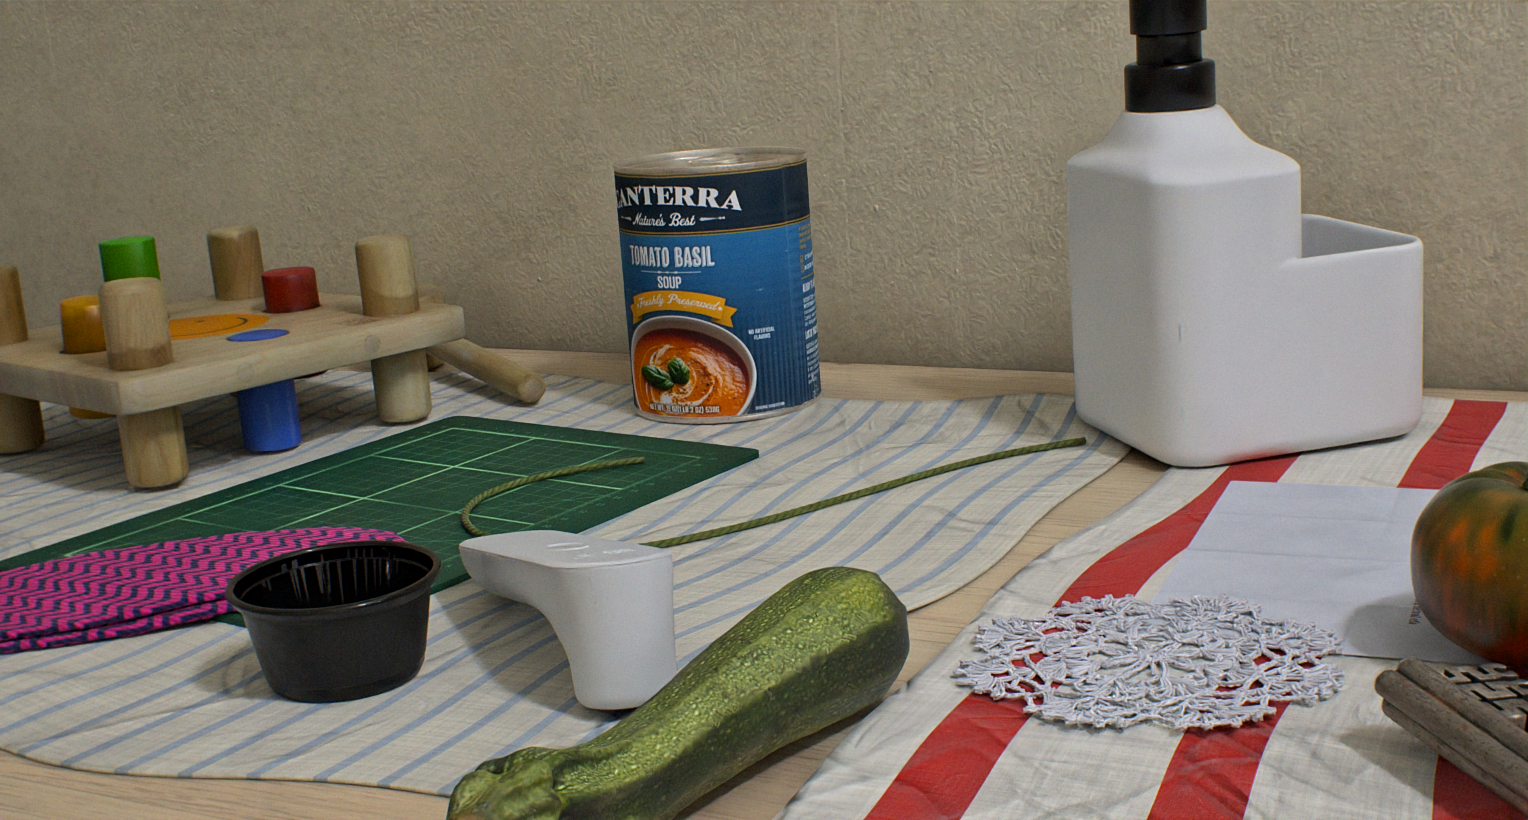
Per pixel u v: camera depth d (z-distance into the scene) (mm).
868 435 806
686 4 957
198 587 632
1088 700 506
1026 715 503
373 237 869
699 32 957
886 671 500
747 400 841
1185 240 695
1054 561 625
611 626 509
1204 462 717
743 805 463
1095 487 711
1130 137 726
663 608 516
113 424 923
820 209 950
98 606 627
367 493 757
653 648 513
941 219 921
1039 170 893
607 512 708
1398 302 723
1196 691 507
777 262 836
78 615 620
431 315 861
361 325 844
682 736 447
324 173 1089
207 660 586
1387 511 654
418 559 575
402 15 1038
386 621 540
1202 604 570
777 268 837
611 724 514
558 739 506
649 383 854
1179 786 456
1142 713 494
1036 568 619
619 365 987
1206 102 721
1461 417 767
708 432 830
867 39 917
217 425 906
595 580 508
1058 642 549
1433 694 451
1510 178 799
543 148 1017
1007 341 921
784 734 474
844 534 671
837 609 494
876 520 685
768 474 756
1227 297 702
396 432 868
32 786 502
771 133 952
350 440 859
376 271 859
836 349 965
